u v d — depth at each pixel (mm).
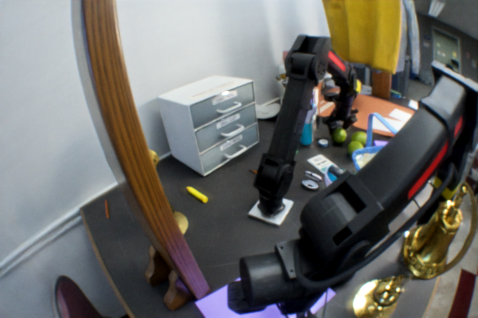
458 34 2684
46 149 550
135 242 550
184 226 587
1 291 305
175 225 291
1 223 396
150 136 852
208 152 866
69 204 665
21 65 369
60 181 620
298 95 482
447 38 5137
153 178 246
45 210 583
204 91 719
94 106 201
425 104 165
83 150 665
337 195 193
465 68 3113
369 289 350
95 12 135
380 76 1167
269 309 365
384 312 285
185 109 646
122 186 294
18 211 477
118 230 588
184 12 745
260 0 970
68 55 506
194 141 695
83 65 179
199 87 773
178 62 822
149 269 425
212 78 863
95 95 174
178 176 785
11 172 439
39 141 521
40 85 464
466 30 1992
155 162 475
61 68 505
